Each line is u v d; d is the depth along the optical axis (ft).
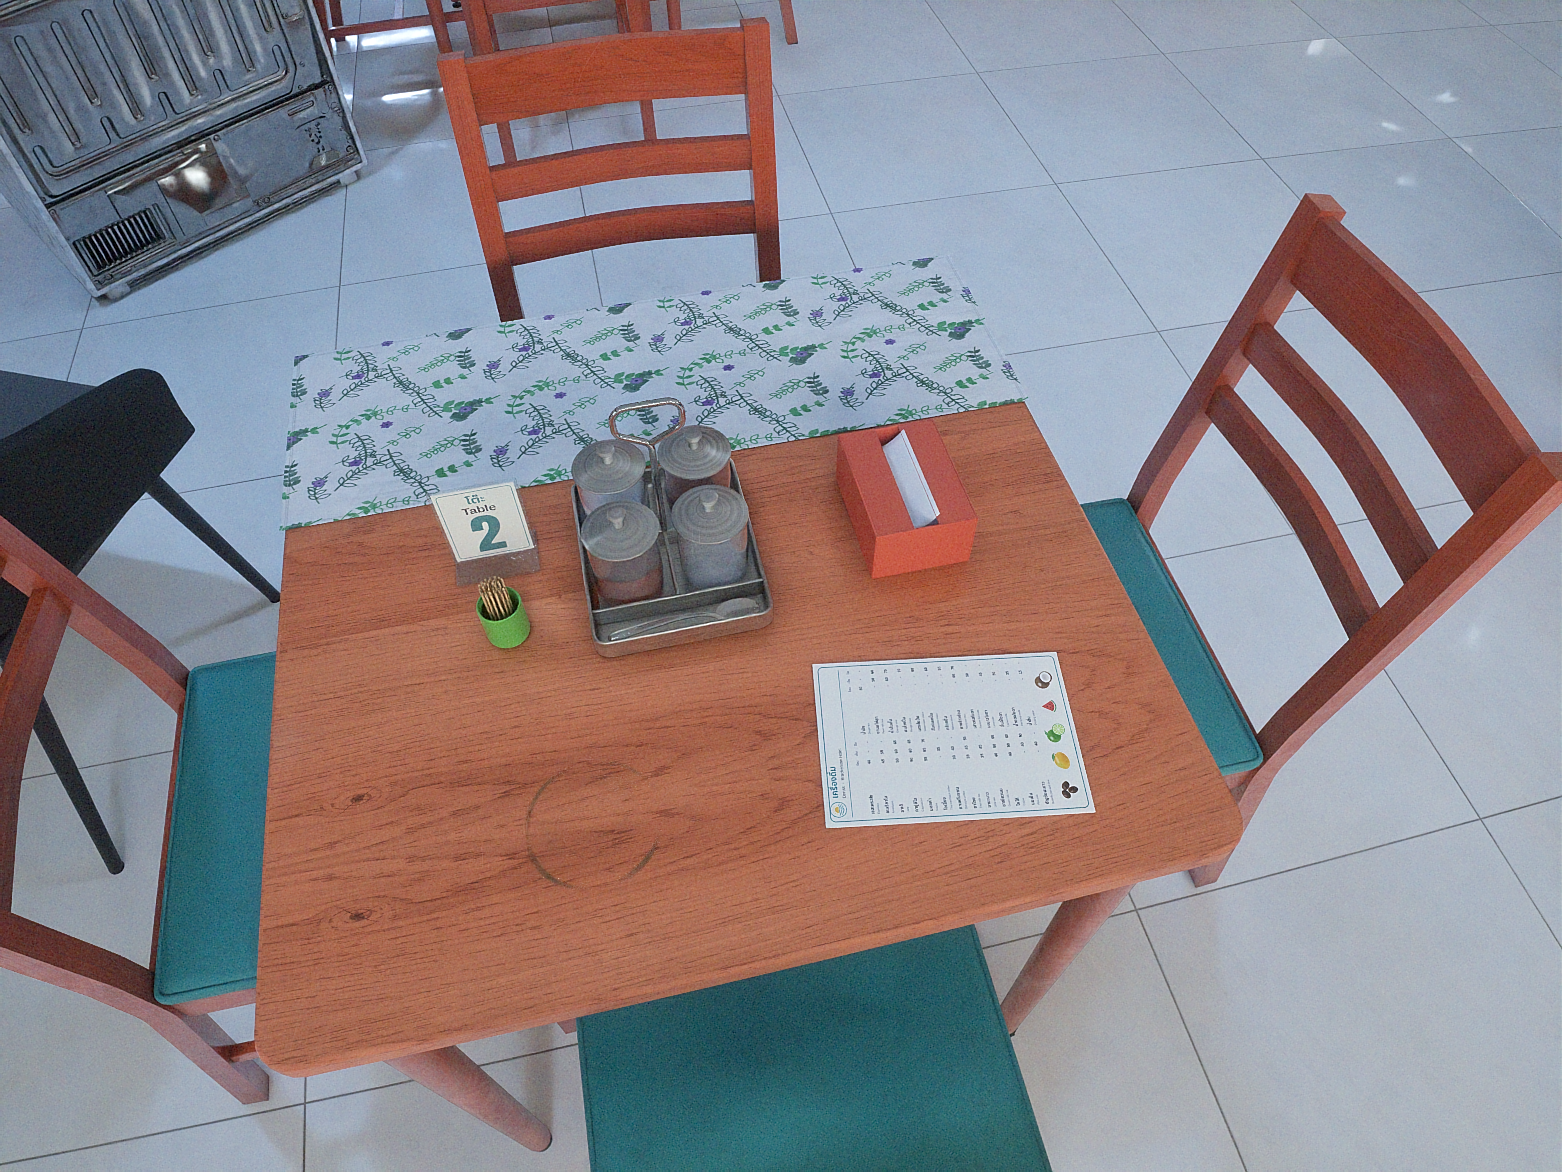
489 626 2.806
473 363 3.606
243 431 6.890
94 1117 4.362
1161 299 7.657
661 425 3.414
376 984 2.346
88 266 7.487
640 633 2.914
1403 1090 4.404
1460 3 10.765
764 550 3.102
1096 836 2.554
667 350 3.637
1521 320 7.534
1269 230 8.190
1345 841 5.105
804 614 2.962
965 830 2.567
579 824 2.582
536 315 7.580
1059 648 2.887
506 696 2.805
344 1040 2.272
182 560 6.229
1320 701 3.460
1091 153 8.860
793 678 2.834
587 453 2.981
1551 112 9.392
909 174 8.661
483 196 4.316
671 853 2.536
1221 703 3.891
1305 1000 4.646
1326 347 7.337
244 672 3.993
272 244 8.161
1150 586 4.207
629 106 9.366
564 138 9.046
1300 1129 4.322
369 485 3.266
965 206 8.376
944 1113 3.036
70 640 5.878
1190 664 3.991
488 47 8.067
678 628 2.832
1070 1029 4.589
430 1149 4.307
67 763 4.704
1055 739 2.711
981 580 3.030
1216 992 4.676
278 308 7.671
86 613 3.501
